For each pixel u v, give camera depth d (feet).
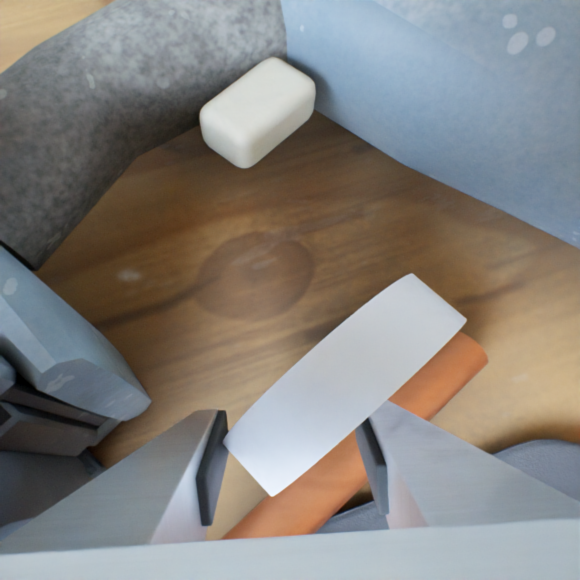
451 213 0.569
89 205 0.442
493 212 0.569
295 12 0.446
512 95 0.396
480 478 0.249
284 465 0.321
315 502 0.411
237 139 0.428
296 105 0.448
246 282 0.540
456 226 0.563
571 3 0.385
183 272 0.544
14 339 0.263
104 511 0.242
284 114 0.443
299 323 0.525
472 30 0.391
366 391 0.302
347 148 0.598
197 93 0.450
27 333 0.265
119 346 0.516
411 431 0.323
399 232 0.561
